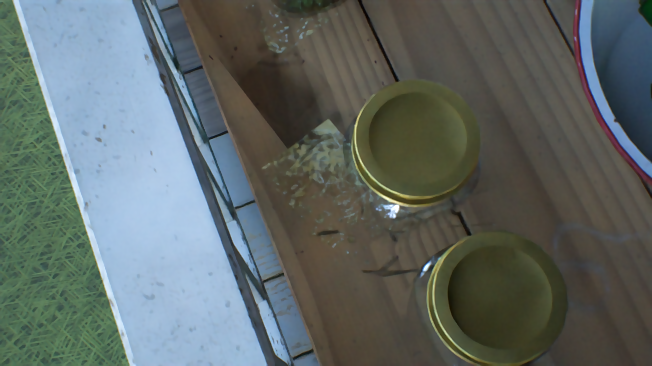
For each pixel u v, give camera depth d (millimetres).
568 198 546
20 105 1403
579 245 536
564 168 552
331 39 584
